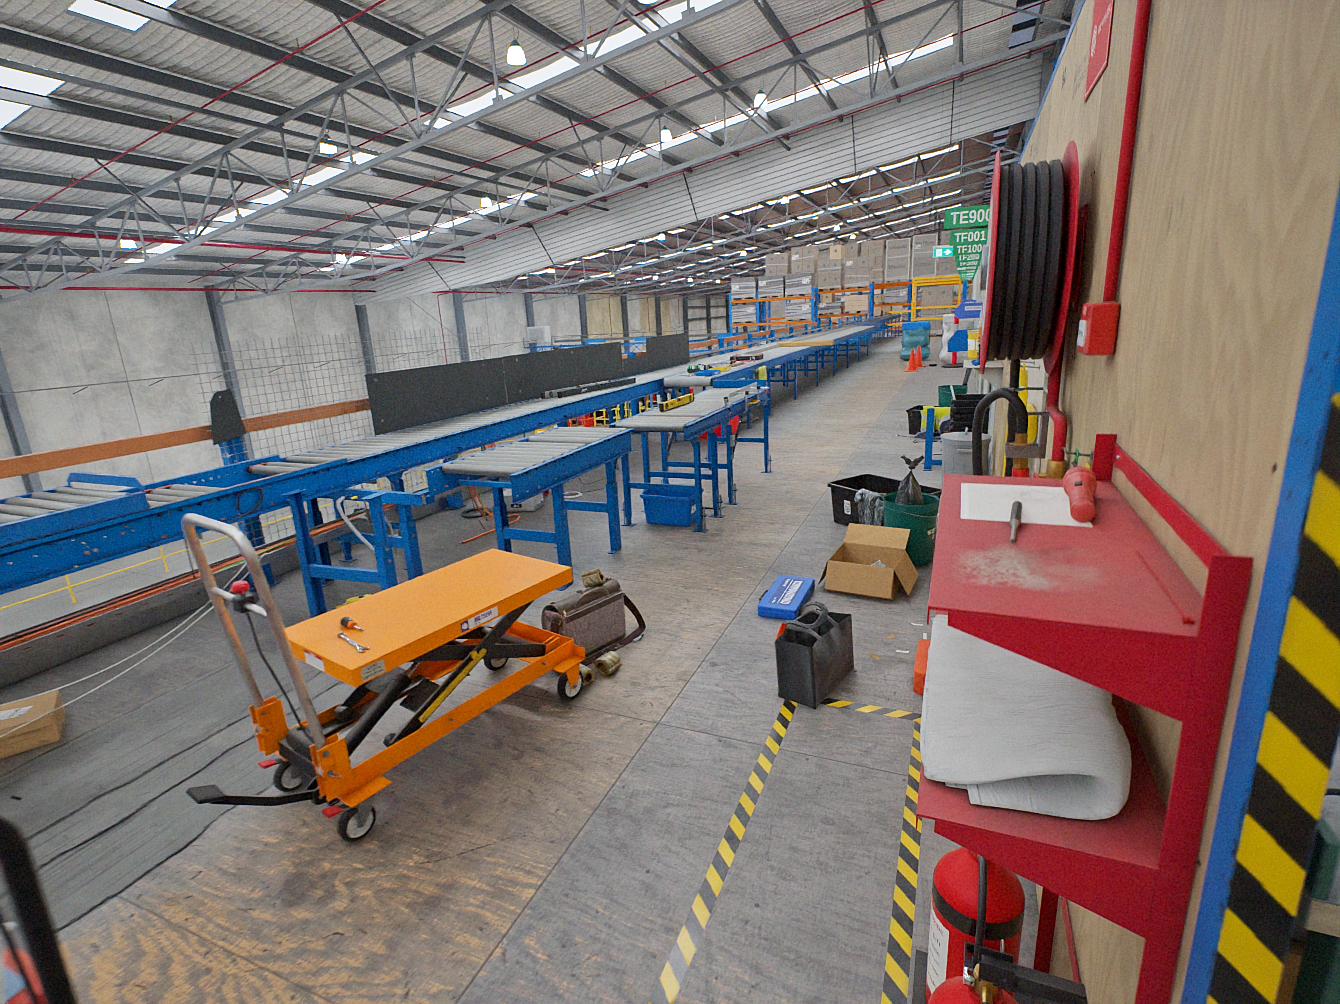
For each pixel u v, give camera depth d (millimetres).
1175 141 892
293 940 1644
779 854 1822
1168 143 924
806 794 2040
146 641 3335
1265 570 560
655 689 2657
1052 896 1358
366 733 2137
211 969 1580
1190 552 740
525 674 2450
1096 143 1473
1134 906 701
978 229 7945
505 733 2426
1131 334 1061
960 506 1035
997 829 744
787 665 2515
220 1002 1501
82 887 1837
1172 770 754
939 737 880
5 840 714
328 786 1857
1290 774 552
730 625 3162
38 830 2054
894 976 1475
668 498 4613
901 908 1639
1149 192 1007
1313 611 517
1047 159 2440
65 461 3081
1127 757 757
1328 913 595
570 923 1649
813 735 2318
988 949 1007
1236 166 679
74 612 2702
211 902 1768
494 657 2369
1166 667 631
